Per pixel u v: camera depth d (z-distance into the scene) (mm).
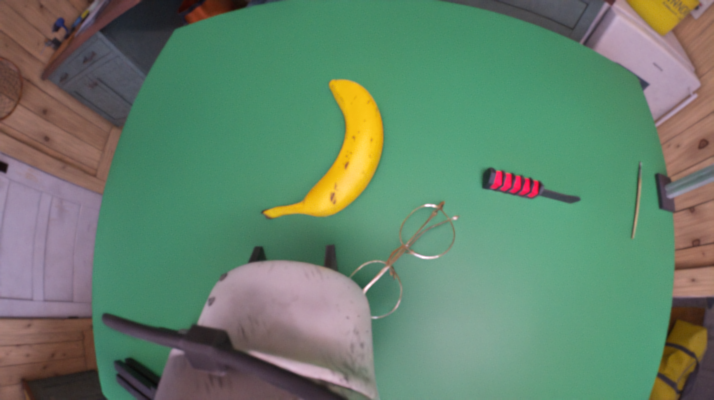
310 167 279
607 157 248
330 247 135
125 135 334
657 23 224
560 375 199
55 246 811
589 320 209
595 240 229
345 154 246
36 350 471
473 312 232
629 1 265
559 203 245
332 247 135
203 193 287
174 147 309
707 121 224
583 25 355
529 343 216
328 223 265
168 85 343
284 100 303
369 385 69
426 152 271
